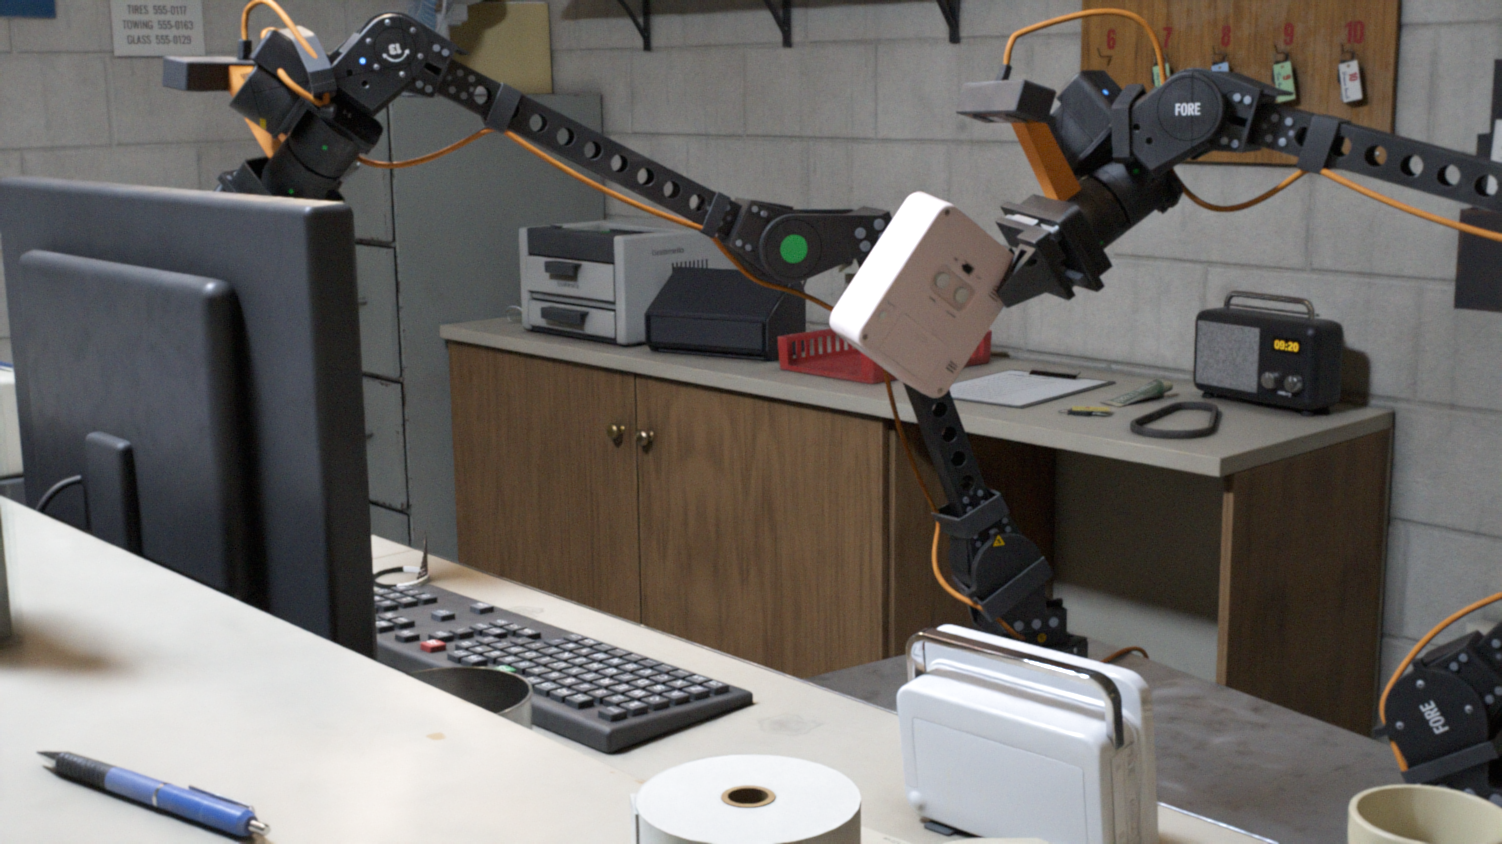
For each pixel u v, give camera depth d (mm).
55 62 3847
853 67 3740
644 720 1301
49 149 3866
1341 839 1477
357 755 739
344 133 1494
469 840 655
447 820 673
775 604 3402
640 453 3646
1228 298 3028
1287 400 2906
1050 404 3029
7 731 772
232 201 1109
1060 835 1073
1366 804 957
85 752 747
